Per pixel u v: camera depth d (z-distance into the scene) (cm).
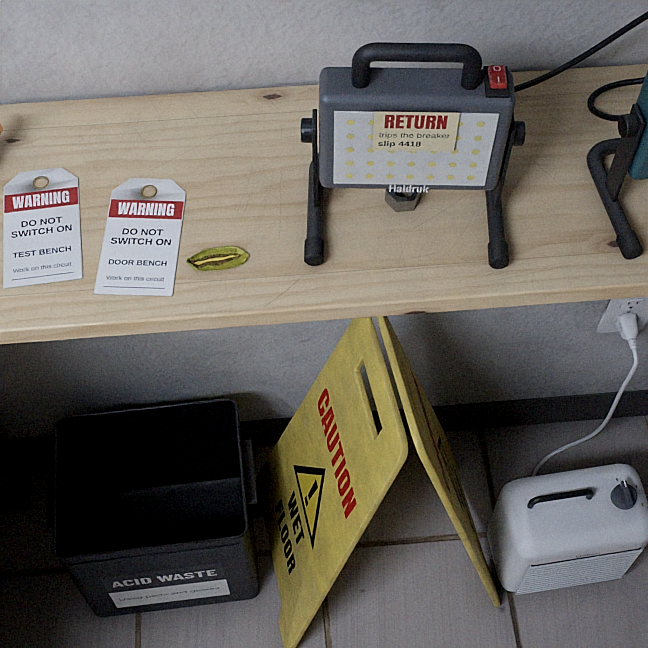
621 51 110.1
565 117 107.1
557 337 162.0
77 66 105.2
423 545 176.6
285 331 153.3
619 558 160.4
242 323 96.3
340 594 172.3
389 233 99.5
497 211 98.9
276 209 101.0
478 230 99.7
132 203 101.1
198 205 101.2
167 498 180.4
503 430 187.7
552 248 98.7
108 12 99.7
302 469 153.9
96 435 161.9
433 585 173.1
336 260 97.9
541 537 154.4
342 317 97.0
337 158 91.6
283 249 98.5
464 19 104.4
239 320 95.8
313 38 104.8
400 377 124.1
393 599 171.9
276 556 168.7
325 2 101.0
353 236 99.3
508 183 102.7
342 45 106.0
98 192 102.0
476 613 170.7
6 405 165.2
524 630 169.3
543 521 155.5
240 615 170.5
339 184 94.9
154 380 162.5
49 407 167.1
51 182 102.5
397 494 181.4
